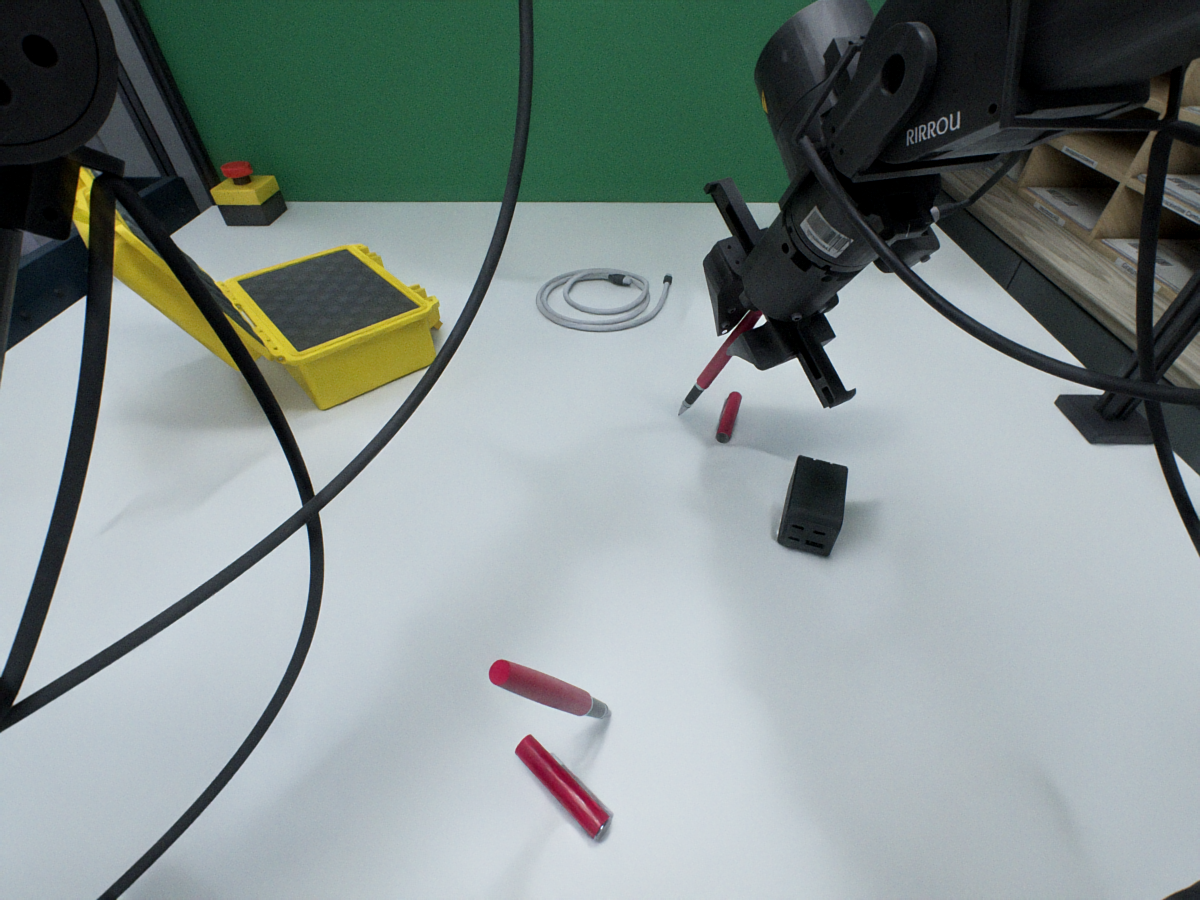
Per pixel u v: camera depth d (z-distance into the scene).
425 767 0.316
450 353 0.213
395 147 0.890
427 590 0.399
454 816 0.299
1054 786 0.309
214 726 0.332
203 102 0.849
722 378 0.583
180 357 0.611
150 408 0.547
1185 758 0.319
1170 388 0.167
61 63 0.128
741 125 0.866
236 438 0.516
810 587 0.401
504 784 0.310
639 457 0.498
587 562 0.416
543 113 0.856
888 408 0.548
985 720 0.334
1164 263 0.879
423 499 0.462
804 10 0.270
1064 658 0.362
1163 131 0.184
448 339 0.213
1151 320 0.228
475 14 0.774
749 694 0.346
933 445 0.509
